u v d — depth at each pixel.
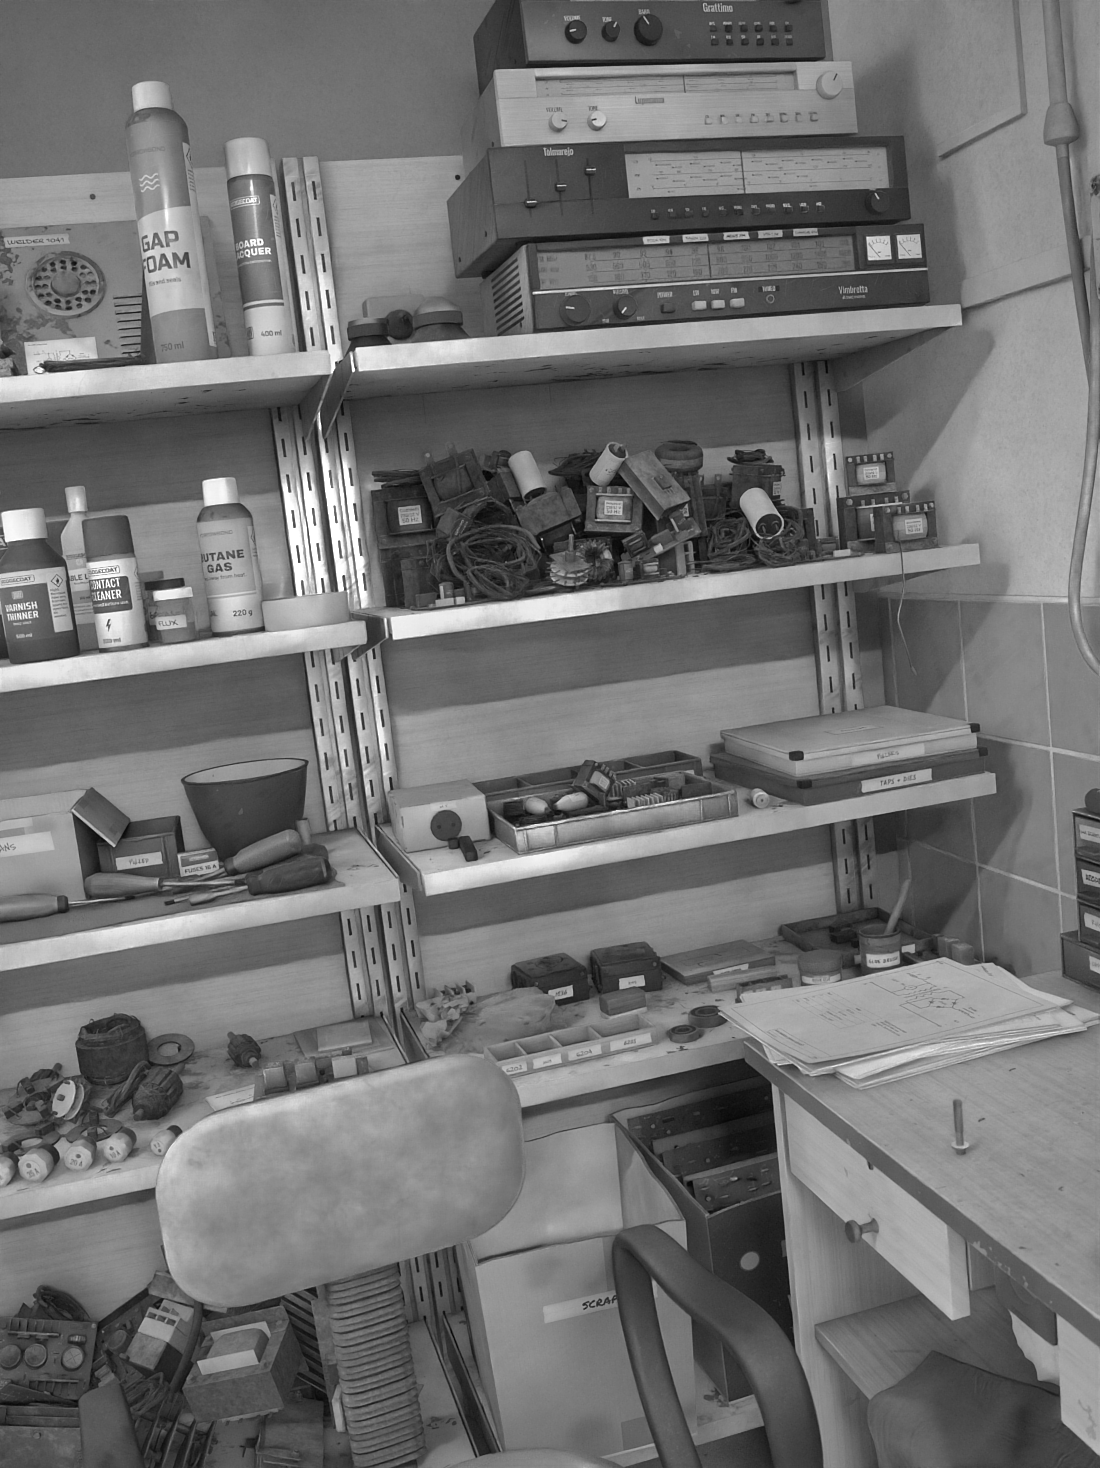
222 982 2.063
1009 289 1.831
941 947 2.039
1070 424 1.782
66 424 1.880
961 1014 1.487
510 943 2.180
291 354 1.618
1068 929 1.936
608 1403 1.794
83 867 1.788
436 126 2.044
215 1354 1.781
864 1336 1.553
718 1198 2.023
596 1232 2.104
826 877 2.320
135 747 1.994
